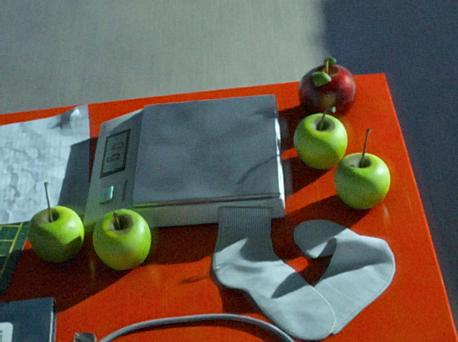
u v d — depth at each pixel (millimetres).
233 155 1087
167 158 1096
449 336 897
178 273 1008
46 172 1165
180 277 1003
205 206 1039
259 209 1038
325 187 1090
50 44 3172
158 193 1049
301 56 2934
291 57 2936
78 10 3339
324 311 936
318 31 3041
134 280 1007
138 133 1152
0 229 1091
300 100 1173
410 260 984
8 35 3261
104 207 1066
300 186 1097
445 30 2972
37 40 3205
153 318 961
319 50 2951
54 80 2988
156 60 3009
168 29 3155
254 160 1076
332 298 952
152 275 1010
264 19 3137
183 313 962
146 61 3011
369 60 2878
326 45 2970
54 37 3206
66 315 976
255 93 1253
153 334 944
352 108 1204
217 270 1001
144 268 1019
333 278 973
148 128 1146
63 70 3029
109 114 1253
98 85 2934
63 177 1156
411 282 959
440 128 2578
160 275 1008
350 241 975
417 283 957
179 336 938
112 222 1002
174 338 937
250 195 1031
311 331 920
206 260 1019
